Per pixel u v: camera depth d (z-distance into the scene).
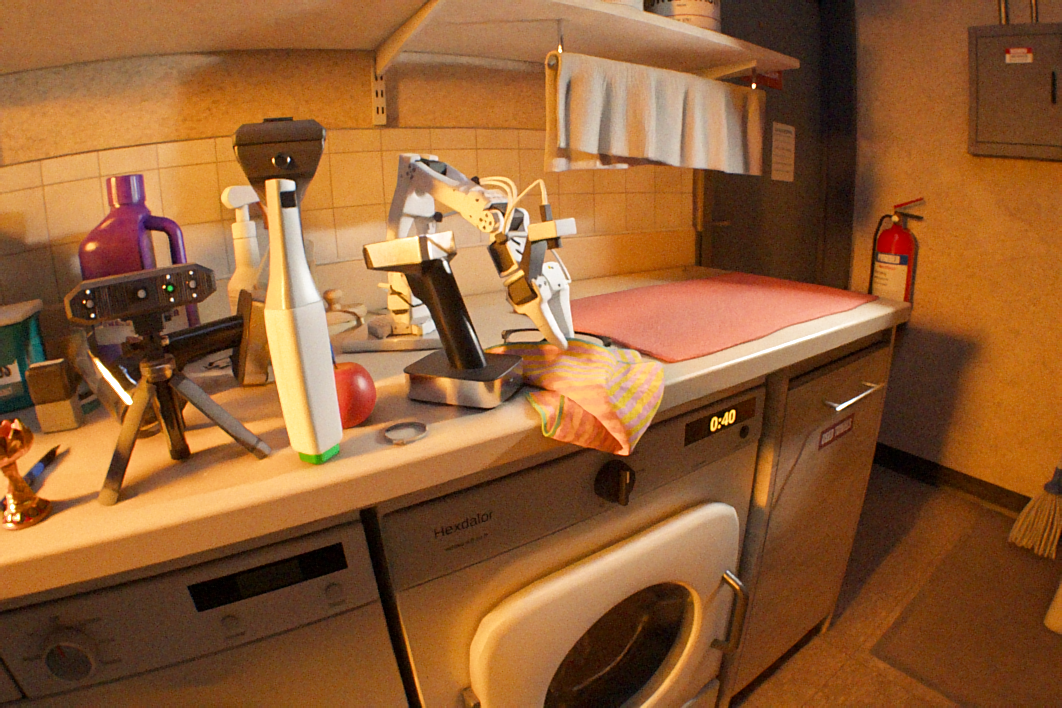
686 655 0.820
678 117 0.938
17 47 0.476
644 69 0.874
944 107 1.590
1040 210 1.393
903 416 1.979
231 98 0.782
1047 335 1.447
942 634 1.174
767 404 0.817
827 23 1.797
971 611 1.228
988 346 1.640
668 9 0.926
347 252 0.959
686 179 1.396
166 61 0.703
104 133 0.678
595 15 0.762
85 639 0.338
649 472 0.684
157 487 0.373
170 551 0.335
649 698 0.808
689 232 1.430
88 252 0.595
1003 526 1.567
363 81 0.901
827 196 2.009
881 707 1.002
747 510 0.869
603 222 1.274
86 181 0.673
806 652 1.208
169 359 0.393
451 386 0.527
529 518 0.588
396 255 0.517
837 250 2.024
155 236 0.761
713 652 0.865
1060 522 1.321
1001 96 1.349
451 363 0.552
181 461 0.418
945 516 1.684
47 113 0.613
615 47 0.955
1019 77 1.279
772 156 1.797
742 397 0.766
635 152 0.896
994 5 1.321
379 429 0.487
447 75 0.987
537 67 1.089
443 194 0.607
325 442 0.416
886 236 1.772
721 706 1.016
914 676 1.065
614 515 0.675
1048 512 1.346
